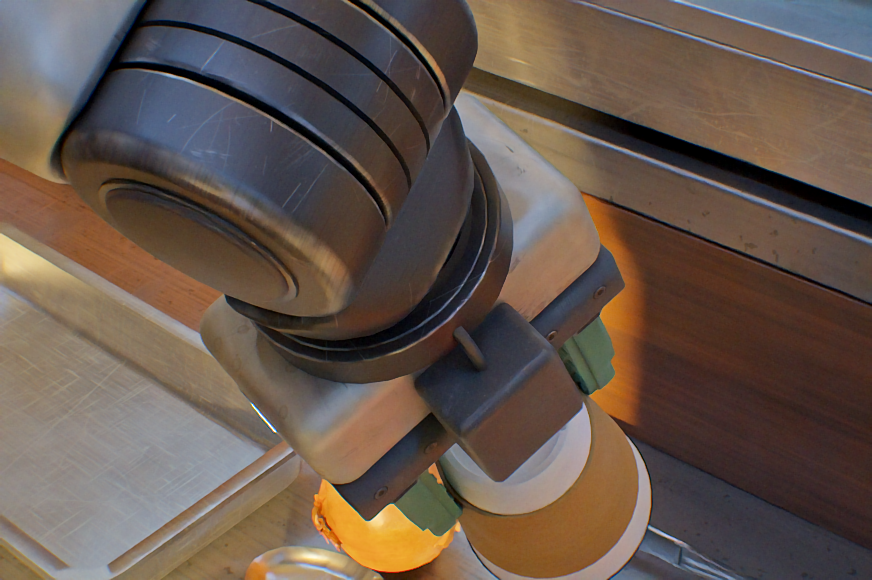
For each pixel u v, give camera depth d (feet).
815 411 2.618
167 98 1.009
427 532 2.566
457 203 1.233
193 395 3.064
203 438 2.973
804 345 2.567
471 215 1.261
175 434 2.985
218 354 1.336
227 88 1.013
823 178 2.411
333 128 1.025
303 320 1.174
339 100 1.033
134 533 2.773
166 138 0.997
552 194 1.299
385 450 1.344
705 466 2.854
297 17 1.028
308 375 1.289
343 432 1.284
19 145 1.071
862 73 2.277
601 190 2.700
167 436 2.981
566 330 1.418
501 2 2.672
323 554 2.674
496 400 1.272
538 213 1.296
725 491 2.820
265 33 1.021
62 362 3.178
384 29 1.049
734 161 2.583
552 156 2.737
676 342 2.754
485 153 1.334
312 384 1.284
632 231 2.698
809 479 2.700
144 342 3.119
